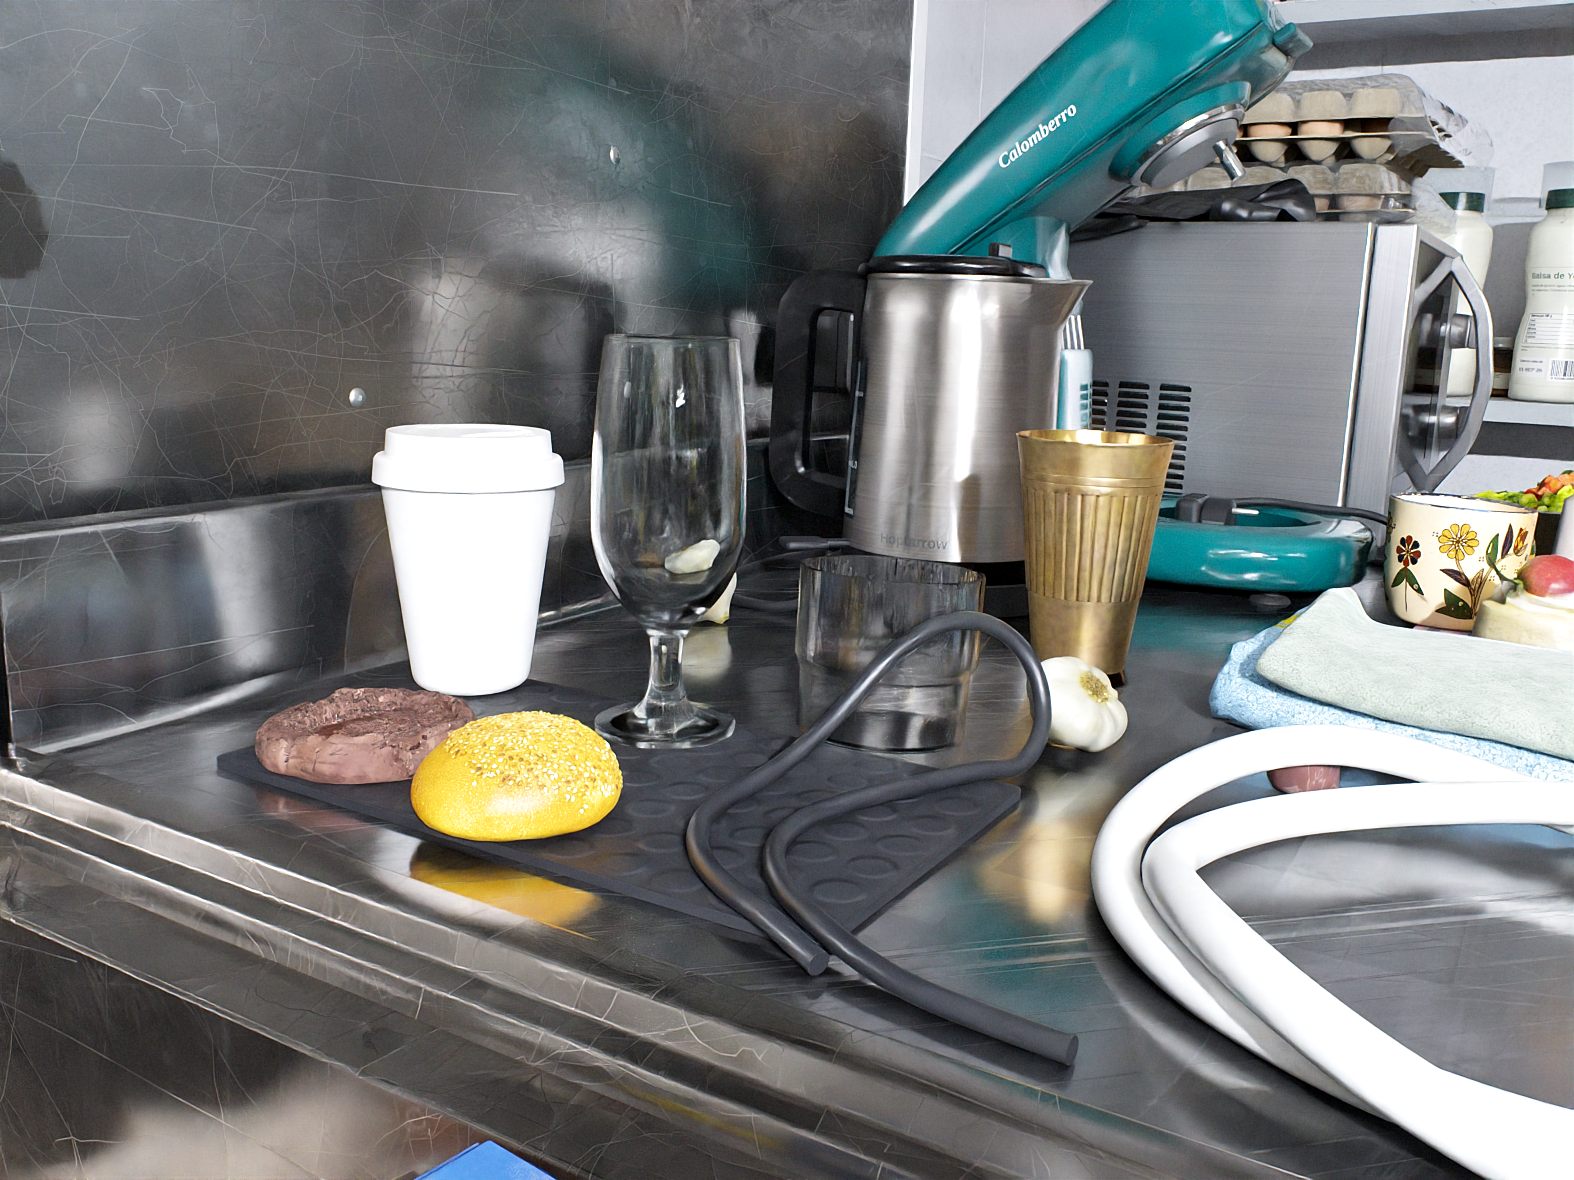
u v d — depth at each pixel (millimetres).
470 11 783
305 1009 379
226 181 660
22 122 573
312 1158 364
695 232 1000
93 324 611
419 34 753
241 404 683
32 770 501
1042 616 721
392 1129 345
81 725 570
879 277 889
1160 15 957
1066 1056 352
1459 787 520
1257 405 1176
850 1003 383
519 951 376
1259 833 498
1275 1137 327
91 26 594
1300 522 1065
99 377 617
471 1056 358
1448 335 1430
